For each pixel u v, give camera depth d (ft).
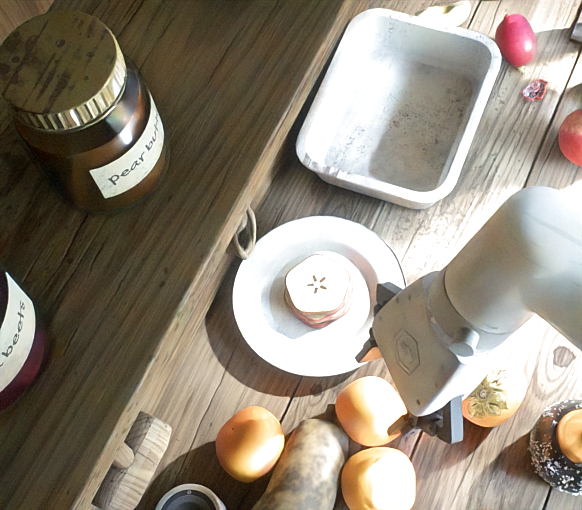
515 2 3.988
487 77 3.621
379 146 3.742
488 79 3.617
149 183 1.757
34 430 1.618
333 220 3.576
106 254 1.744
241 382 3.408
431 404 2.668
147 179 1.743
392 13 3.781
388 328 2.774
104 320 1.691
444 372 2.576
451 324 2.461
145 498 3.267
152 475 3.016
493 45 3.678
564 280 2.189
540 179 3.638
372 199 3.664
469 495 3.179
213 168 1.800
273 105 1.846
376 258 3.504
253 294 3.487
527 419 3.266
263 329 3.428
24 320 1.543
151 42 1.933
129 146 1.633
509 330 2.428
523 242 2.178
